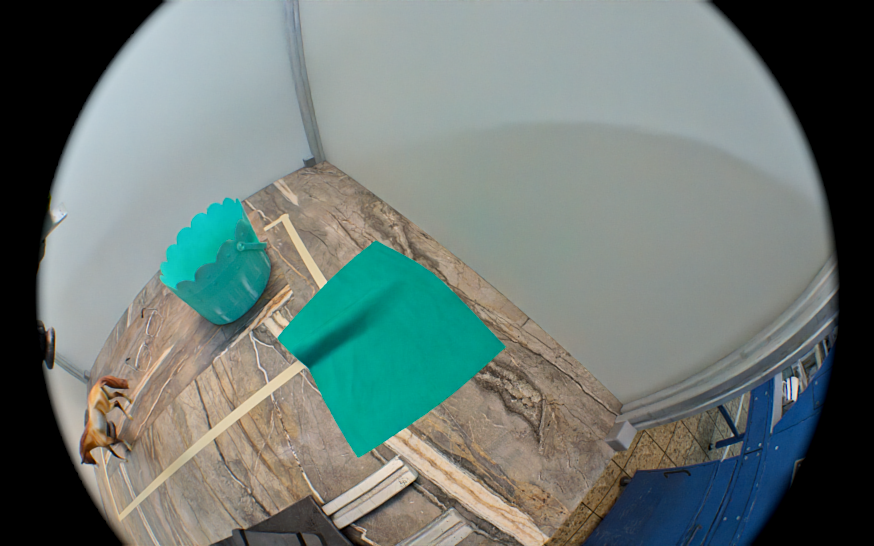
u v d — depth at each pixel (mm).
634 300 176
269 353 280
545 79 124
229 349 277
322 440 227
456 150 244
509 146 193
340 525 152
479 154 225
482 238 305
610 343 225
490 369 282
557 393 263
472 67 157
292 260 373
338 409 248
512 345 299
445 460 223
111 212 154
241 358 272
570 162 159
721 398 92
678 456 683
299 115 456
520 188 215
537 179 194
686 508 228
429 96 215
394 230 411
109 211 146
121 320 267
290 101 409
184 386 229
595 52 80
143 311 293
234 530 106
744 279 72
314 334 262
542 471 211
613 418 238
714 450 604
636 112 91
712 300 105
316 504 159
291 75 355
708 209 84
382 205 452
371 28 179
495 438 236
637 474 604
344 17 180
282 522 138
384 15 152
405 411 251
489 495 199
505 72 141
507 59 130
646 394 205
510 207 240
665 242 127
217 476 169
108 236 168
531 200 214
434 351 292
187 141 268
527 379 274
